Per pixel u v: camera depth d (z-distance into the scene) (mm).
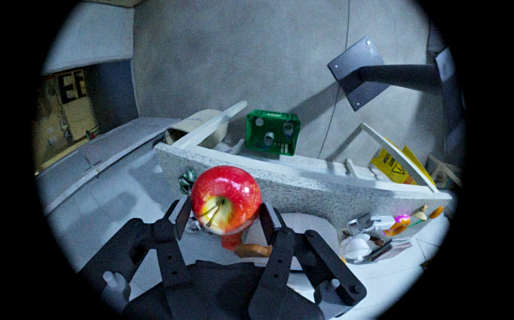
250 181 118
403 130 768
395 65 372
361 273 314
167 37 1009
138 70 1280
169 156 352
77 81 1752
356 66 729
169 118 1431
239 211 104
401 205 209
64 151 1500
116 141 921
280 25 773
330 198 262
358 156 1028
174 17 896
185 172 361
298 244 71
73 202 402
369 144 947
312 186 266
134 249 51
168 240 55
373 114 835
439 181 561
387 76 436
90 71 1677
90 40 599
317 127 1043
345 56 728
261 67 960
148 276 295
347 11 568
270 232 87
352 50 688
